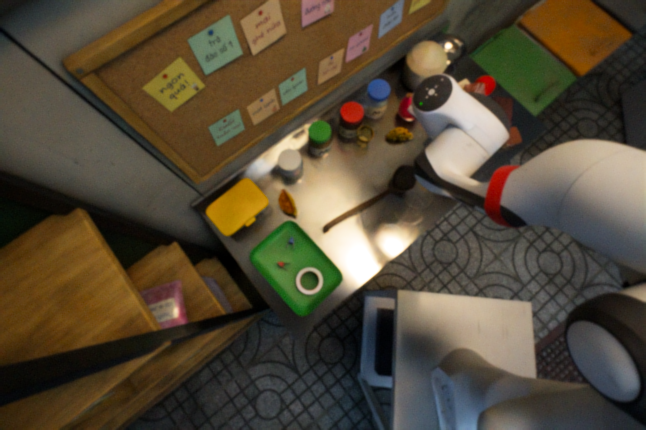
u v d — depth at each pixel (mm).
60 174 519
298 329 842
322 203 928
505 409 497
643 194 279
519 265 1674
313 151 925
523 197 389
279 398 1521
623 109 1880
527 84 1274
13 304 503
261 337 1589
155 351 485
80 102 445
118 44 399
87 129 486
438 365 830
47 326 494
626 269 324
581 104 1910
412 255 1688
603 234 306
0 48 340
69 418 463
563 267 1671
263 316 1613
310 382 1538
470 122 526
